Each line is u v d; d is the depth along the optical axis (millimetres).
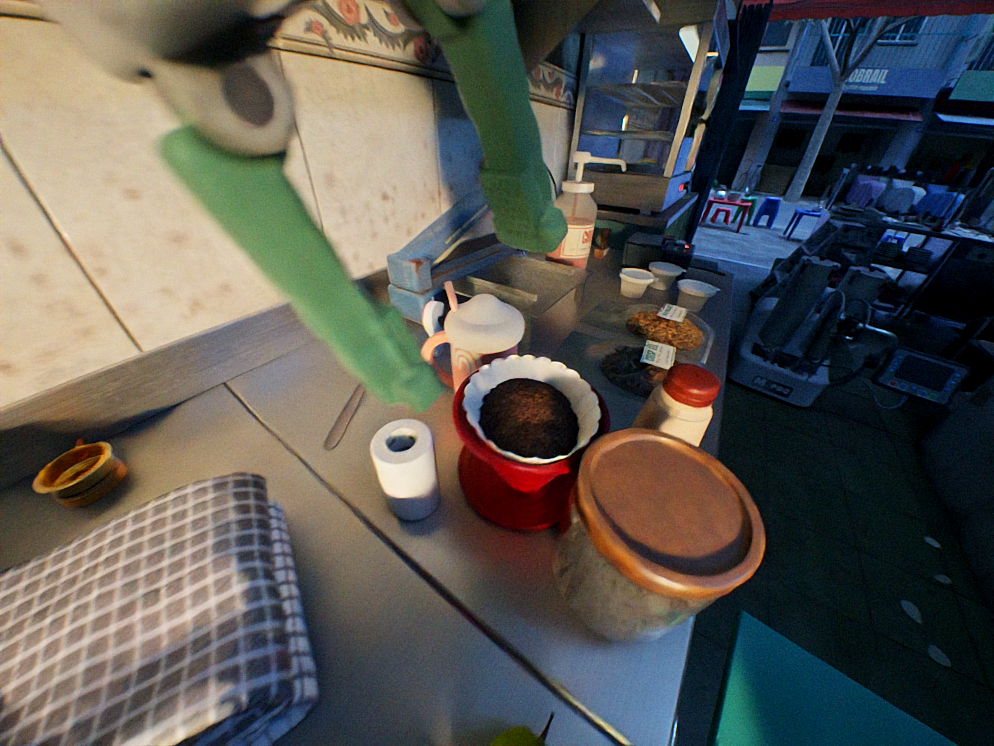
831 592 897
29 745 96
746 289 2993
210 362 363
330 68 364
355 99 401
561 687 168
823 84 8164
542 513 249
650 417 251
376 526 244
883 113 7886
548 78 719
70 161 233
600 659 178
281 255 66
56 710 105
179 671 119
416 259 448
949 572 912
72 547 161
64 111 220
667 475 163
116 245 274
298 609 177
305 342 456
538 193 123
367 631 188
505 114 98
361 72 394
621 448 178
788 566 969
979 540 926
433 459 229
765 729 207
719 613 871
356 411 348
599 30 664
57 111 218
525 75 96
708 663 777
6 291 228
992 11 2286
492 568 220
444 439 317
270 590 155
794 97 9118
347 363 98
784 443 1402
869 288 1253
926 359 1203
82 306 269
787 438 1427
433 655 179
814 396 1520
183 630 134
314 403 357
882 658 751
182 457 290
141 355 309
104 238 266
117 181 260
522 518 245
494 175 118
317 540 233
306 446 306
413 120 482
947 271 2250
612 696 164
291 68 333
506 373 282
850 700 215
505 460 196
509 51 88
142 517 173
